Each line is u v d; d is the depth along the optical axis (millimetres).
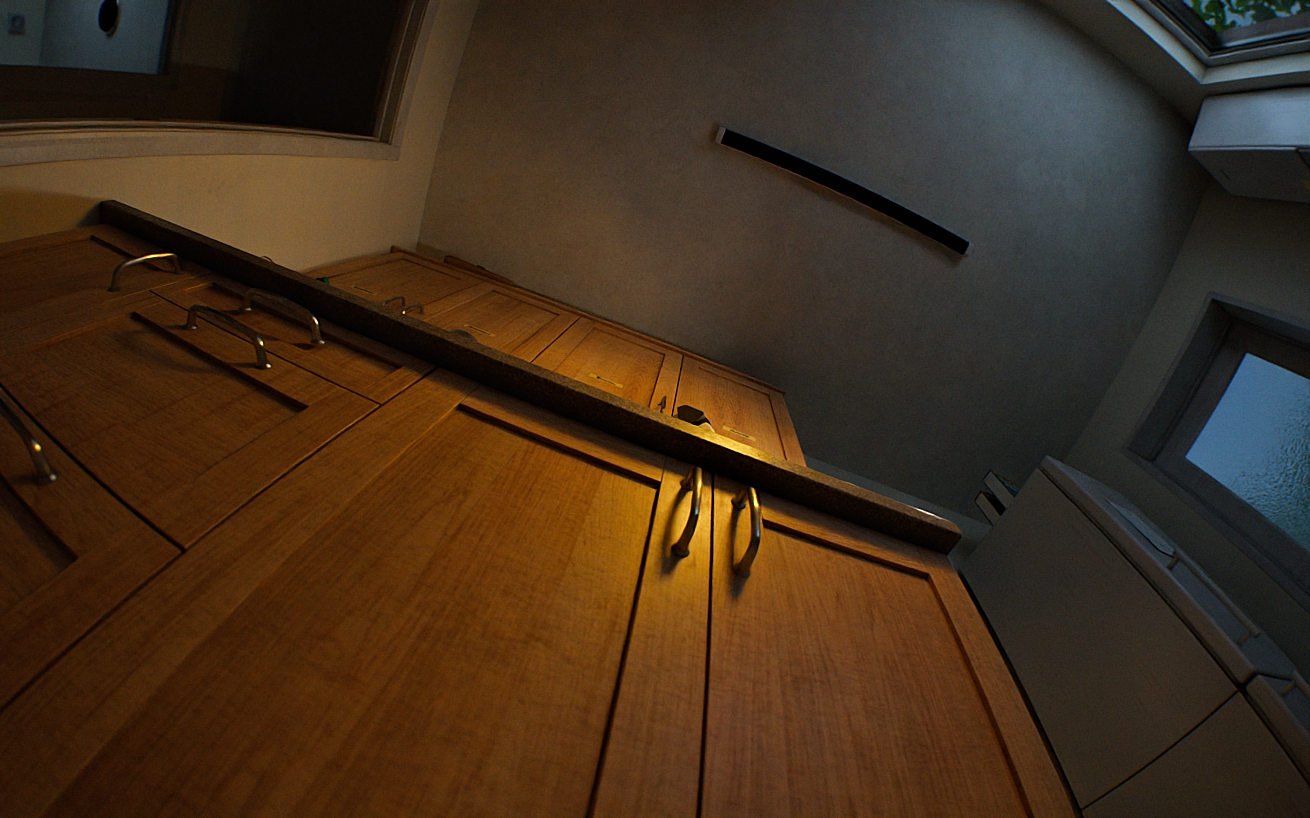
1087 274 1691
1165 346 1552
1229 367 1310
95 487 263
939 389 2030
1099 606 1001
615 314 2136
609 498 545
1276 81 713
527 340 1525
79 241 574
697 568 475
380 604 322
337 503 380
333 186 1422
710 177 1849
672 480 609
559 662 337
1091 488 1278
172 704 187
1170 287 1567
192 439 368
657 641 376
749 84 1678
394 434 494
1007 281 1788
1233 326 1314
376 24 1826
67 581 196
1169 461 1542
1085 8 1152
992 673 438
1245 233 1153
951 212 1730
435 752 242
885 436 2162
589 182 1926
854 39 1535
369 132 1599
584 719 300
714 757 292
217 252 652
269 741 202
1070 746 869
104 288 485
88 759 129
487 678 304
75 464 267
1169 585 805
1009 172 1613
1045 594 1221
